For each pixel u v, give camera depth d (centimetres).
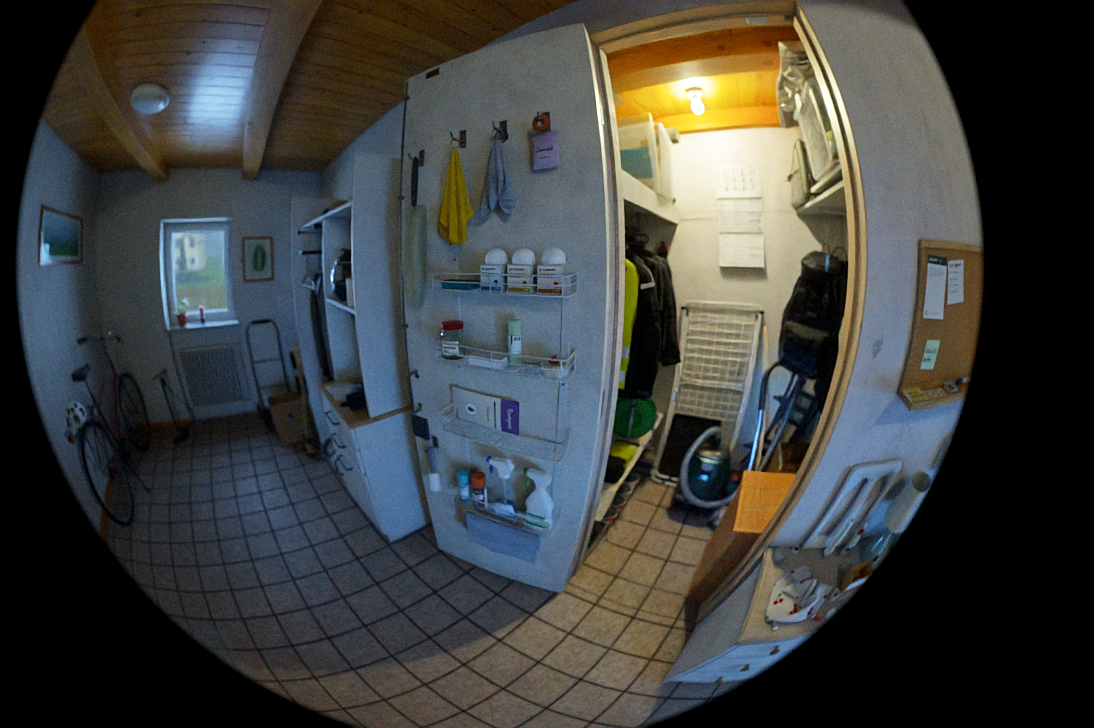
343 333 150.2
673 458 156.2
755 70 75.4
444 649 45.5
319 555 86.9
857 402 28.6
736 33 67.9
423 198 96.7
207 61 63.5
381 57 105.0
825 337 78.3
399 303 125.2
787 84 62.2
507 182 76.9
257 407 204.6
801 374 85.5
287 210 246.9
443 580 88.8
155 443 100.4
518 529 80.1
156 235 142.6
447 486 101.4
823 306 78.4
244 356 211.8
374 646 39.2
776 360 117.9
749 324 140.4
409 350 103.6
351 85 123.8
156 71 46.3
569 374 73.3
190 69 61.2
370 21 79.7
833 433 32.2
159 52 38.3
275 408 179.7
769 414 124.6
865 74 19.5
